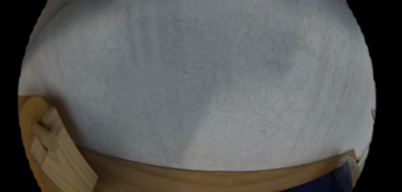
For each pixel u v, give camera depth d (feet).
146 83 0.587
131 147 0.822
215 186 0.756
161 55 0.521
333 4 0.277
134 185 0.752
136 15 0.446
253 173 0.798
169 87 0.586
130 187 0.737
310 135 0.642
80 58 0.549
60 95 0.699
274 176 0.755
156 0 0.416
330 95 0.507
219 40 0.474
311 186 0.607
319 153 0.719
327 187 0.539
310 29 0.388
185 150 0.769
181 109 0.634
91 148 0.938
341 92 0.483
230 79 0.542
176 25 0.461
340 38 0.354
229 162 0.790
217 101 0.596
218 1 0.404
